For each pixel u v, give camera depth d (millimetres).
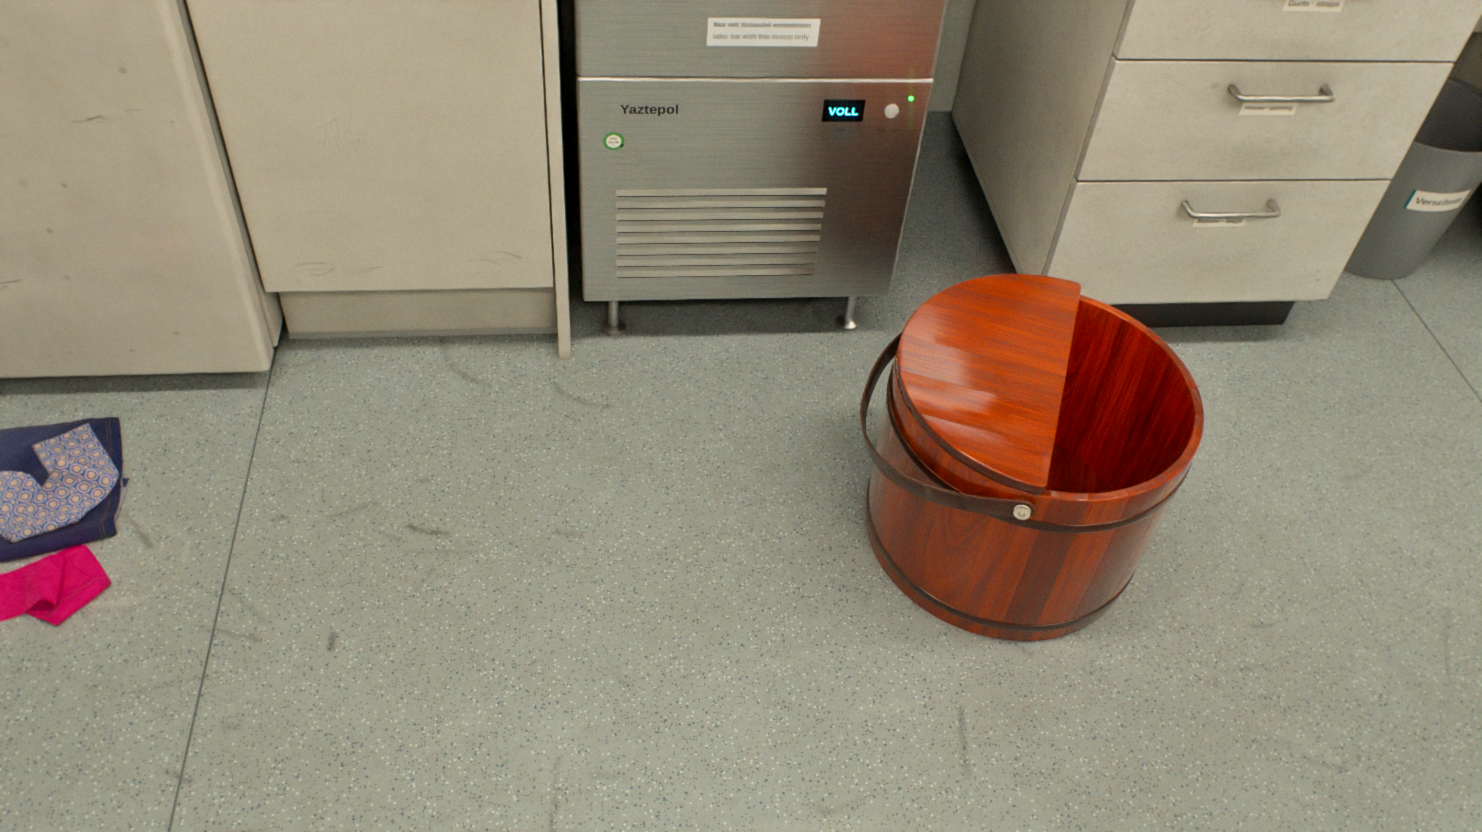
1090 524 1480
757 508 1799
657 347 2025
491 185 1733
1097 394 1789
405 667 1572
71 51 1460
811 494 1826
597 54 1630
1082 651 1664
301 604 1627
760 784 1494
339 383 1916
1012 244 2085
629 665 1598
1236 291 2012
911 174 1829
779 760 1518
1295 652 1688
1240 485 1901
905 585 1695
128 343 1790
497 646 1604
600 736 1524
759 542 1755
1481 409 2063
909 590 1693
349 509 1744
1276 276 1997
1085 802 1508
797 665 1616
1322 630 1717
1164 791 1526
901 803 1490
